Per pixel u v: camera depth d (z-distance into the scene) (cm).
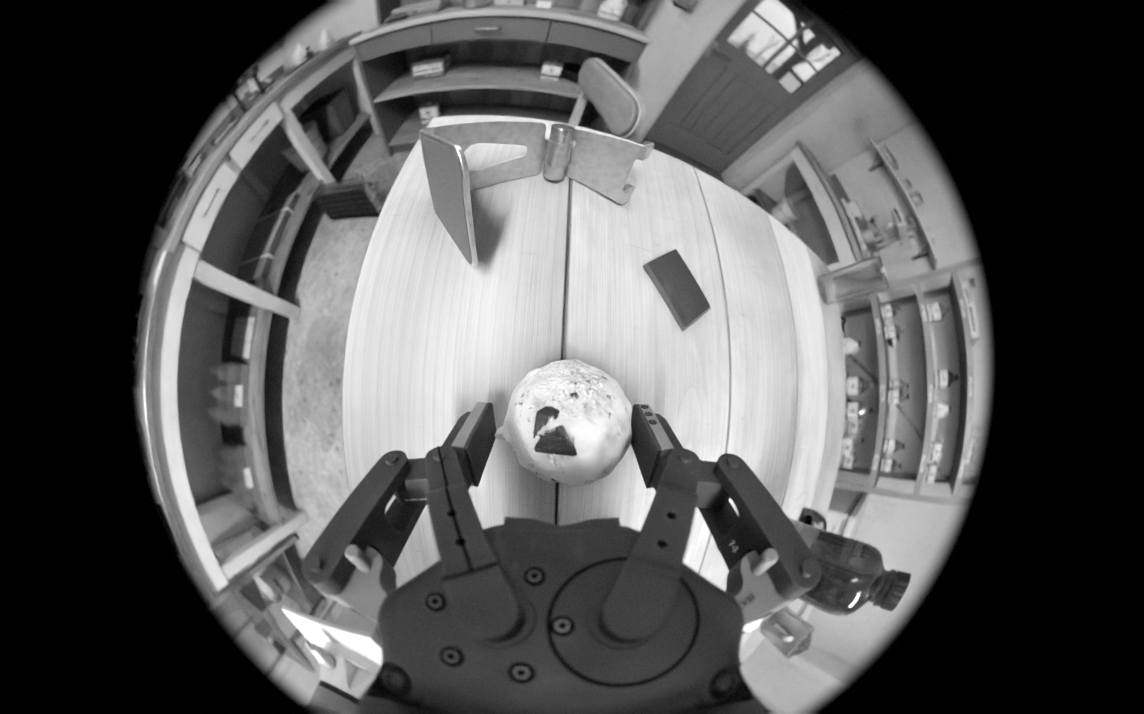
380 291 13.6
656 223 18.8
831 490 26.4
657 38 43.1
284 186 54.6
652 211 18.9
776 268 23.3
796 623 14.0
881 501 47.2
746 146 110.4
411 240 14.3
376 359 13.2
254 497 39.9
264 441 50.9
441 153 7.9
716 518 6.8
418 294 14.2
